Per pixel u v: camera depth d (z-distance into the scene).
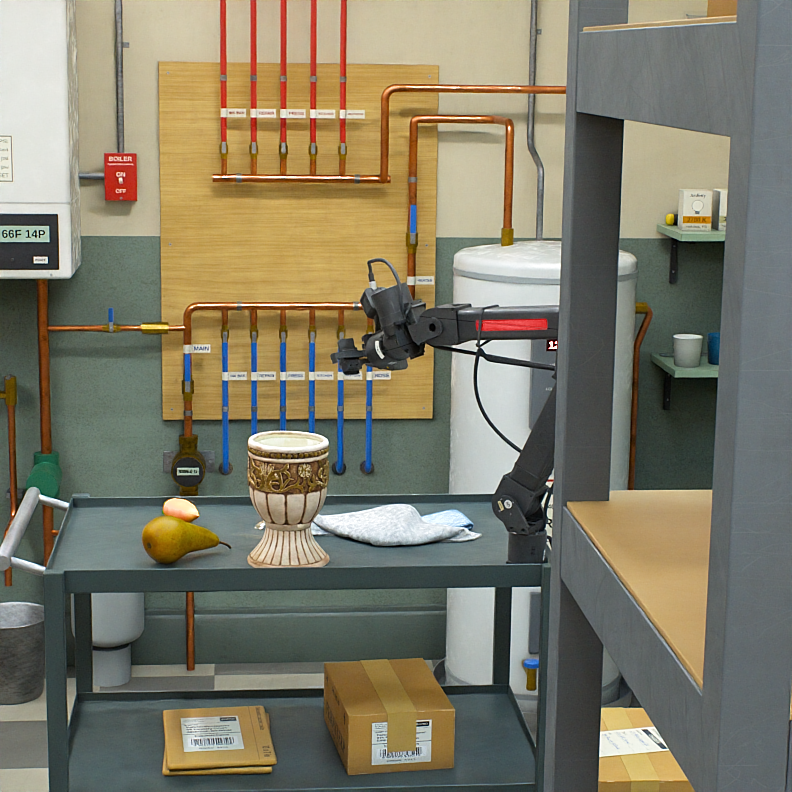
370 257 4.683
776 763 0.863
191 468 4.638
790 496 0.837
